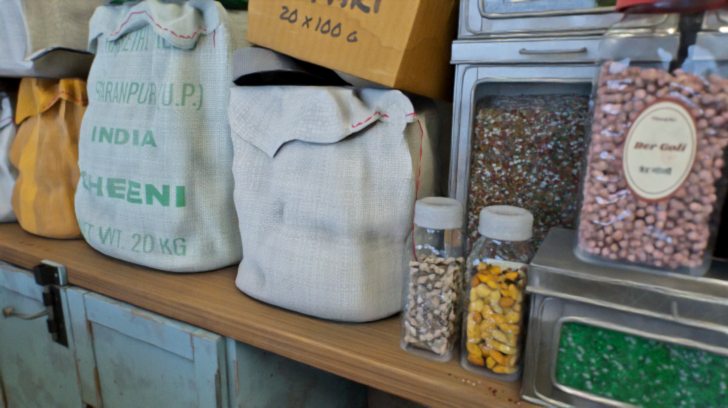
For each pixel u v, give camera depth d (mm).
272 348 581
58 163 853
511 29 524
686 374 388
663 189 371
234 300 651
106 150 736
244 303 643
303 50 592
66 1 844
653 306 380
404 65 538
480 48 540
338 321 598
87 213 791
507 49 527
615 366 412
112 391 773
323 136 582
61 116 849
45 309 820
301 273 579
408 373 495
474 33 542
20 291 837
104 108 746
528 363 444
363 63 552
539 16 507
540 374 441
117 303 713
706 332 370
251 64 607
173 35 662
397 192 570
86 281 748
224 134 707
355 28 552
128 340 720
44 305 773
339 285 562
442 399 480
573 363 429
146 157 706
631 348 403
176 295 664
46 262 779
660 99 359
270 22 615
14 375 934
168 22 671
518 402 452
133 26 724
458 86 566
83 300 746
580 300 402
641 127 368
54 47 792
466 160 578
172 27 662
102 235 766
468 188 585
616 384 415
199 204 714
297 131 599
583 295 403
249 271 647
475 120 570
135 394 743
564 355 430
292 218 590
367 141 577
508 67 534
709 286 377
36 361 877
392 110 561
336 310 572
